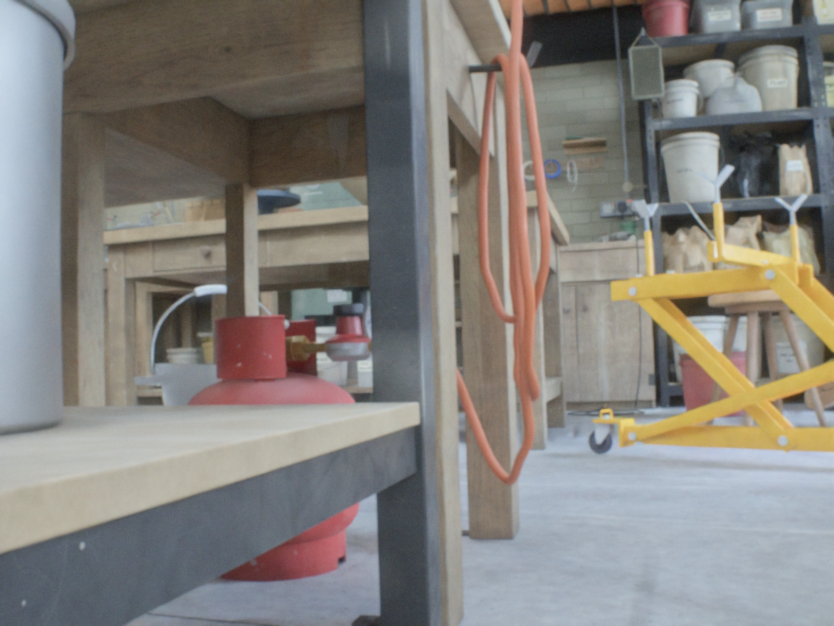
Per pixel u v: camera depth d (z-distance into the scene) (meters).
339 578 0.998
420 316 0.658
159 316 5.313
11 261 0.408
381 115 0.672
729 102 3.937
